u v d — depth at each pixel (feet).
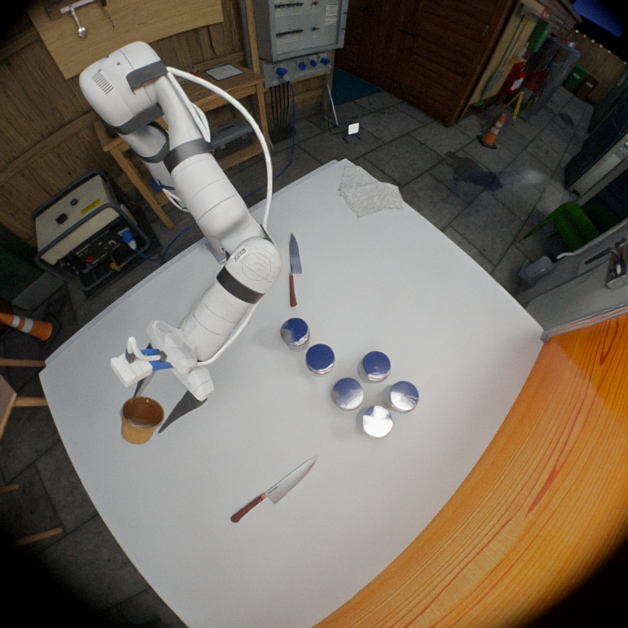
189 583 1.430
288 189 3.481
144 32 3.383
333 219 3.270
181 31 3.844
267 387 2.339
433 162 8.105
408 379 2.438
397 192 3.543
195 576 1.474
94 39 2.848
